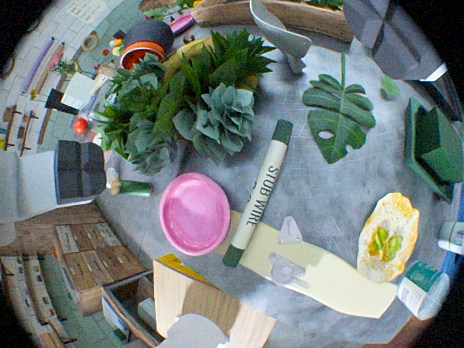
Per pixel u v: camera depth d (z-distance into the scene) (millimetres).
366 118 154
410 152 107
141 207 307
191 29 332
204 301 342
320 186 190
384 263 129
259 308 199
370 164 160
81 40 778
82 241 1137
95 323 693
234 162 239
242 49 144
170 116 156
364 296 134
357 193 167
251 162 229
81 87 518
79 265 838
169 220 253
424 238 93
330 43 183
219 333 304
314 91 188
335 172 183
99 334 608
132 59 298
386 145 148
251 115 174
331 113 181
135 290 1330
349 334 123
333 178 183
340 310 146
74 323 507
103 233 1488
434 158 70
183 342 235
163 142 211
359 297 138
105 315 820
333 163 184
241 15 230
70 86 448
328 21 142
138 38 226
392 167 143
